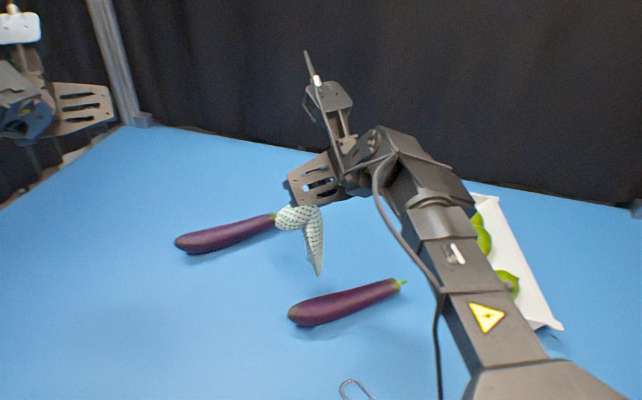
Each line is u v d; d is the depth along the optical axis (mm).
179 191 923
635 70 787
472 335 227
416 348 634
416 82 928
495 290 252
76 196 889
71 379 566
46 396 546
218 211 873
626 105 829
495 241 800
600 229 891
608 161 911
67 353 597
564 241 854
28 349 598
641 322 696
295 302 692
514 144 948
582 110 865
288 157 1063
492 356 217
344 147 457
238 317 662
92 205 867
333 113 457
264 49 961
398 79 926
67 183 924
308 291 713
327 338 640
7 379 561
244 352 613
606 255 826
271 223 807
